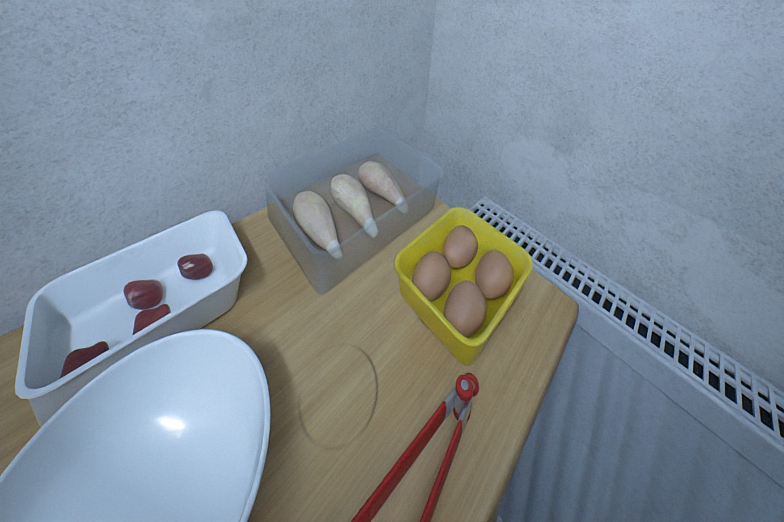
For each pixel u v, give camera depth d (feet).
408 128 2.503
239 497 0.725
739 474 1.172
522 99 2.039
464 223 1.554
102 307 1.138
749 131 1.340
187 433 0.837
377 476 0.825
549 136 1.926
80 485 0.735
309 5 1.731
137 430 0.823
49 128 1.094
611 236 1.710
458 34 2.376
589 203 1.781
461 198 2.400
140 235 1.330
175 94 1.345
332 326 1.149
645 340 1.364
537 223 1.993
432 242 1.434
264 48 1.588
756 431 1.126
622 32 1.648
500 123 2.154
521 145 2.053
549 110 1.921
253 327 1.125
